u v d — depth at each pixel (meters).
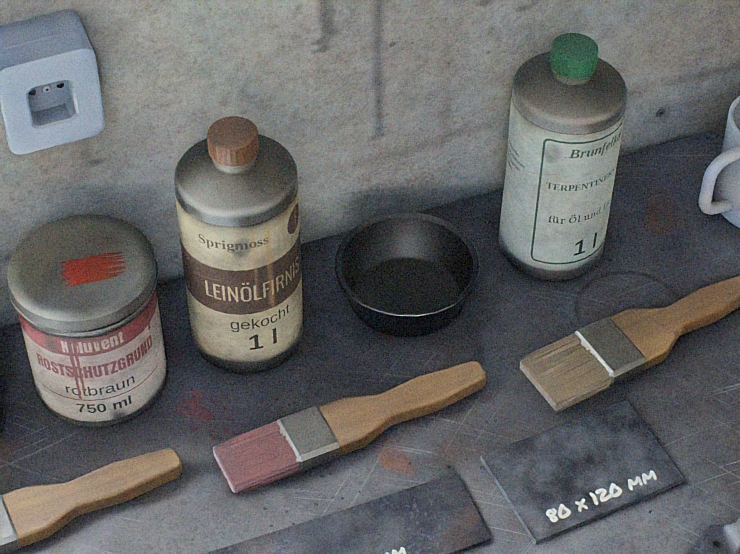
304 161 1.166
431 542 1.007
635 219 1.231
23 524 0.999
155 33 1.027
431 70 1.151
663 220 1.231
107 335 1.013
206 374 1.114
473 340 1.139
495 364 1.123
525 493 1.035
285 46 1.080
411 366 1.121
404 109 1.169
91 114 0.990
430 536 1.010
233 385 1.107
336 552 1.001
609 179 1.124
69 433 1.074
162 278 1.194
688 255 1.203
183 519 1.024
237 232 1.007
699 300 1.147
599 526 1.022
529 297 1.170
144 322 1.035
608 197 1.142
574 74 1.063
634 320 1.132
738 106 1.199
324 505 1.033
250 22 1.052
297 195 1.033
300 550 1.002
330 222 1.224
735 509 1.031
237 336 1.082
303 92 1.117
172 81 1.062
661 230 1.222
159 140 1.095
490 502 1.036
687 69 1.262
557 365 1.102
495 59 1.169
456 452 1.066
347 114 1.149
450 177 1.242
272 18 1.057
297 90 1.113
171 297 1.167
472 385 1.091
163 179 1.122
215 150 0.994
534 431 1.079
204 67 1.064
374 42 1.109
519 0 1.135
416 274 1.183
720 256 1.202
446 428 1.081
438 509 1.026
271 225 1.014
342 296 1.169
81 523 1.020
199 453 1.063
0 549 0.991
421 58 1.138
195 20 1.033
